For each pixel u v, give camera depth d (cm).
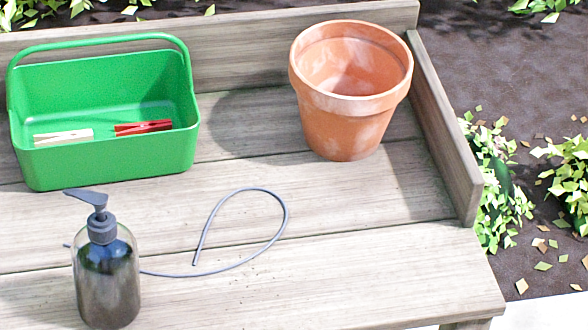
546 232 241.2
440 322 126.5
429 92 140.9
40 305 123.4
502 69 278.4
